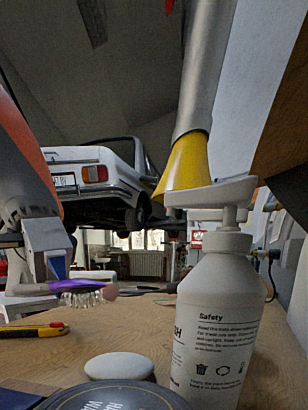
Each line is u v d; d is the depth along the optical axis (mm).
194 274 175
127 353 329
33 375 313
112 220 4745
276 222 1160
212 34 925
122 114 5971
